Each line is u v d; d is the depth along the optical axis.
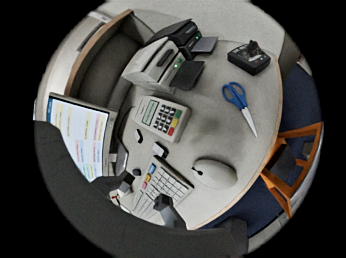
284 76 0.090
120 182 0.050
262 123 0.116
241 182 0.118
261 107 0.119
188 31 0.128
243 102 0.138
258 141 0.117
